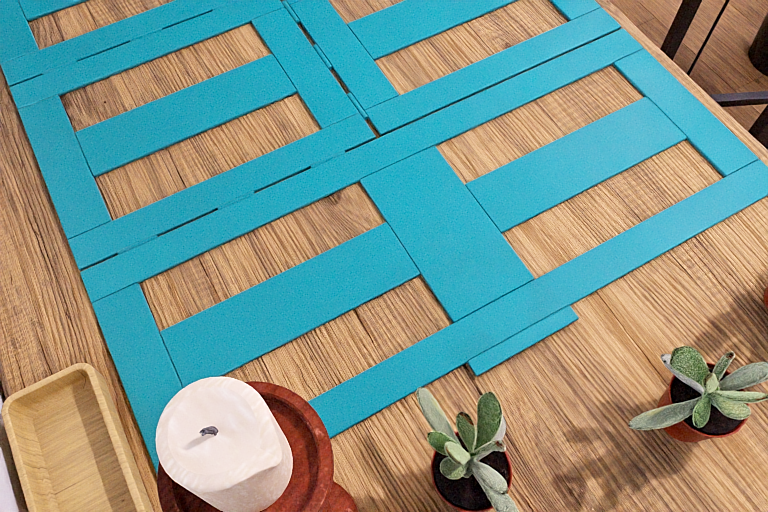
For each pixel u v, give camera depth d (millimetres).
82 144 636
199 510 268
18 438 484
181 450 222
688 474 488
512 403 515
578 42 694
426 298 559
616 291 560
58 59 690
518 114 654
